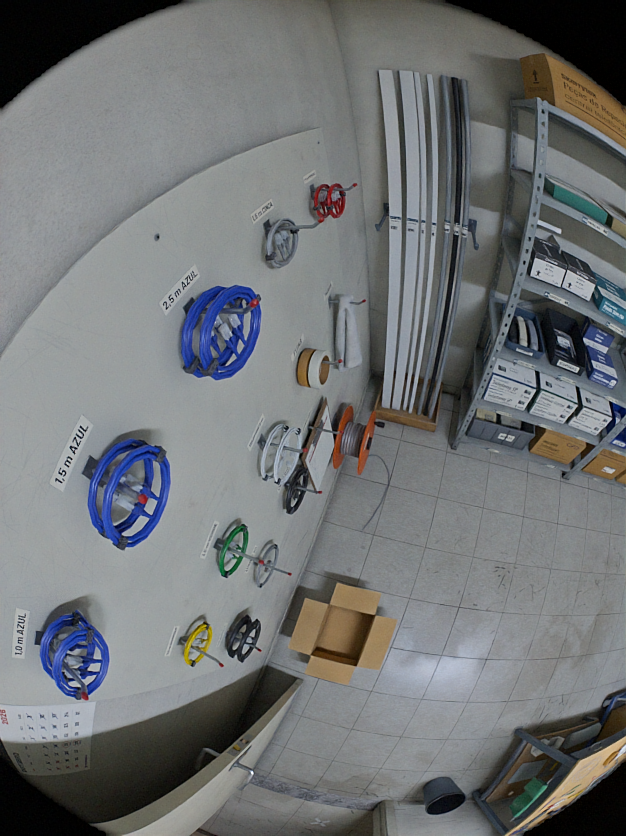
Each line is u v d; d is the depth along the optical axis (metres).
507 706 1.010
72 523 0.278
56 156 0.115
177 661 0.525
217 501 0.613
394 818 0.511
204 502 0.567
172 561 0.492
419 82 0.470
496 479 1.763
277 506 0.954
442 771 0.829
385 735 1.093
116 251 0.250
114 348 0.301
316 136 0.526
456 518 1.699
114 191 0.223
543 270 0.763
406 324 1.517
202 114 0.254
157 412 0.403
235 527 0.665
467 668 1.239
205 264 0.403
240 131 0.349
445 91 0.463
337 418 1.577
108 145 0.167
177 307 0.382
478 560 1.555
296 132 0.495
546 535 1.520
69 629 0.252
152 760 0.405
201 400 0.496
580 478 1.629
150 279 0.317
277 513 0.968
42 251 0.177
